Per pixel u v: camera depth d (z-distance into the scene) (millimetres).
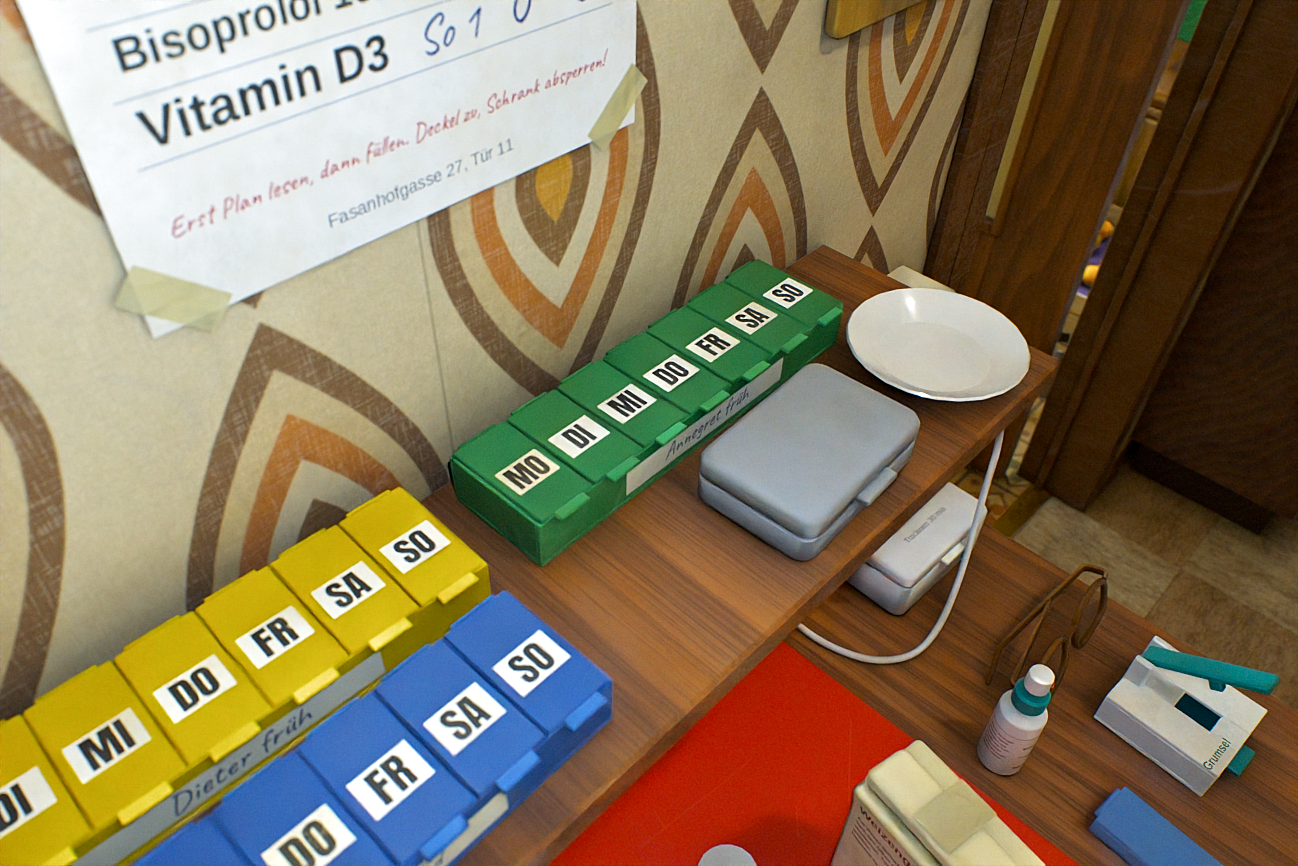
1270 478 1758
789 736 656
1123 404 1720
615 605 399
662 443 427
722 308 499
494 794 319
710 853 558
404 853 297
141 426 321
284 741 346
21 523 307
